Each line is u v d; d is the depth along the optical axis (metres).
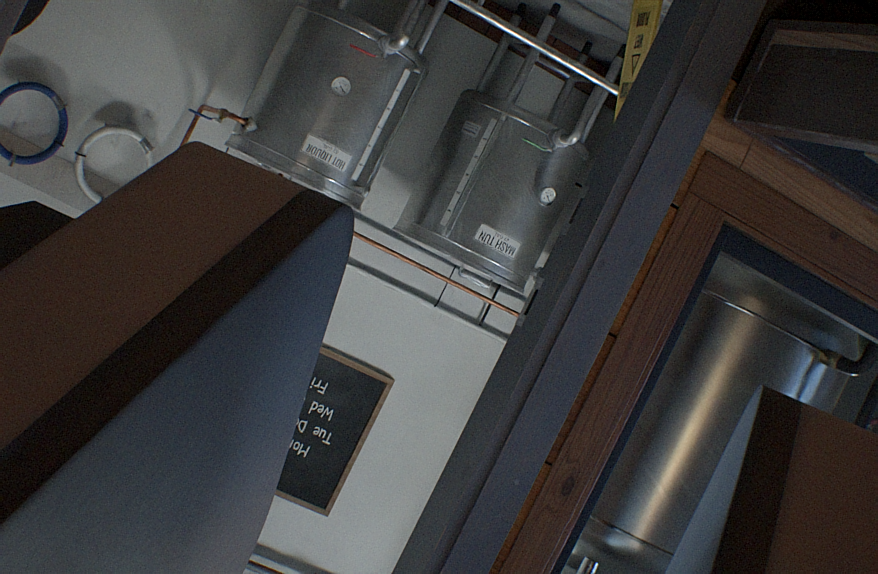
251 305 0.054
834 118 2.143
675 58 2.392
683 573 0.057
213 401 0.055
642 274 2.438
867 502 0.053
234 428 0.059
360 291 6.855
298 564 6.970
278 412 0.066
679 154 2.415
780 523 0.050
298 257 0.058
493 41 6.870
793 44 2.318
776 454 0.054
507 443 2.397
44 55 6.224
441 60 6.804
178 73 6.426
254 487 0.067
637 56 4.822
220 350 0.053
